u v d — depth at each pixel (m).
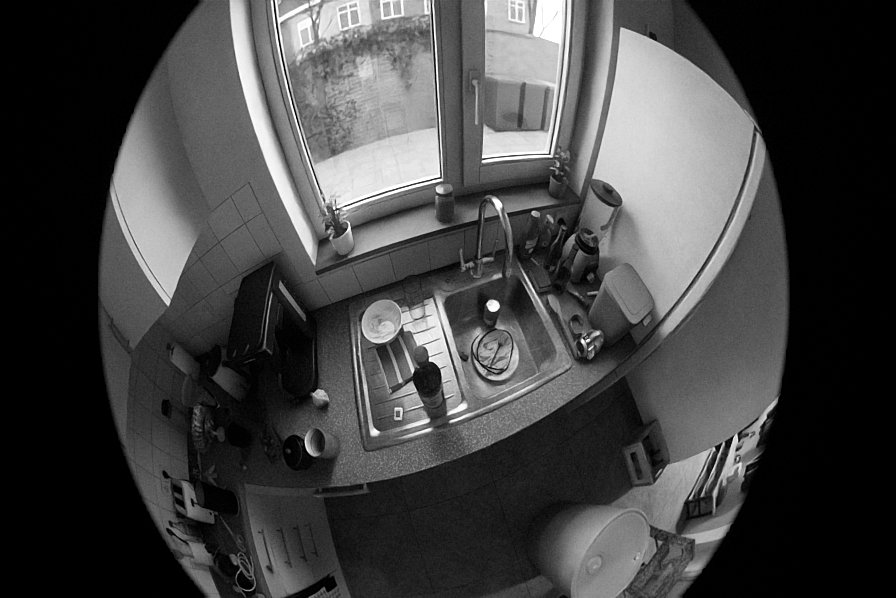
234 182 0.395
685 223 0.375
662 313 0.543
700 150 0.223
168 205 0.190
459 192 0.869
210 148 0.283
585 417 1.344
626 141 0.523
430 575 0.856
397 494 1.182
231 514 0.323
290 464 0.466
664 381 0.952
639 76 0.327
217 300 0.597
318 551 0.702
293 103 0.442
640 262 0.624
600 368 0.662
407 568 0.884
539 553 0.708
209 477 0.386
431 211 0.831
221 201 0.401
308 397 0.654
